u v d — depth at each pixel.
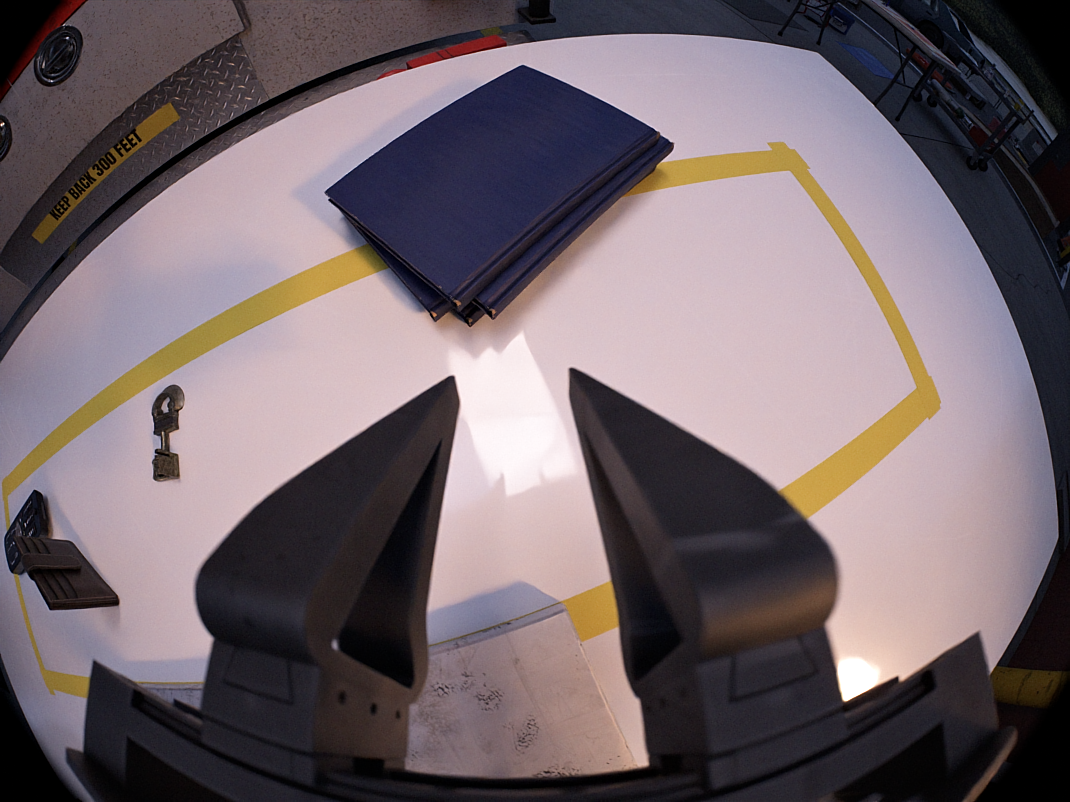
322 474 0.064
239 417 0.233
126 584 0.192
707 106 0.321
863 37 2.155
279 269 0.263
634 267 0.264
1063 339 1.228
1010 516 0.208
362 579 0.054
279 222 0.275
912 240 0.290
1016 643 0.686
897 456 0.229
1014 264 1.348
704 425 0.235
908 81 1.947
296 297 0.256
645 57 0.344
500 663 0.182
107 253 0.279
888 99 1.692
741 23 1.760
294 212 0.278
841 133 0.331
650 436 0.070
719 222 0.277
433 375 0.242
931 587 0.198
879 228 0.289
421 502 0.086
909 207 0.305
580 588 0.210
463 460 0.229
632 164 0.250
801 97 0.345
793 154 0.308
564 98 0.256
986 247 1.339
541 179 0.231
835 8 1.842
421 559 0.079
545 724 0.172
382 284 0.258
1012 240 1.430
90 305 0.261
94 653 0.165
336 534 0.050
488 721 0.172
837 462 0.229
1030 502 0.209
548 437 0.233
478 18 0.688
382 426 0.080
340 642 0.071
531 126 0.245
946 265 0.286
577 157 0.237
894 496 0.221
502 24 0.723
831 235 0.281
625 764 0.163
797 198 0.290
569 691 0.178
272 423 0.232
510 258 0.219
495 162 0.235
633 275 0.262
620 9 1.682
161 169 1.354
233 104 0.621
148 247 0.276
